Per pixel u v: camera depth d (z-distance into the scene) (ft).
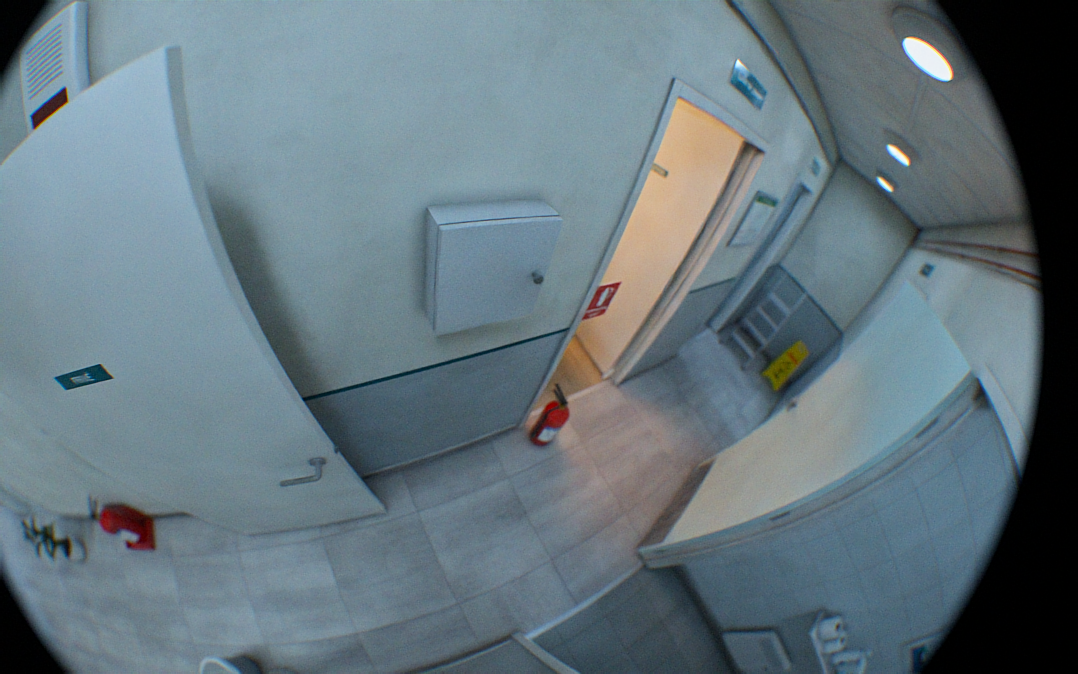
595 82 1.780
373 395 3.477
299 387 2.803
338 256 2.038
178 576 2.647
